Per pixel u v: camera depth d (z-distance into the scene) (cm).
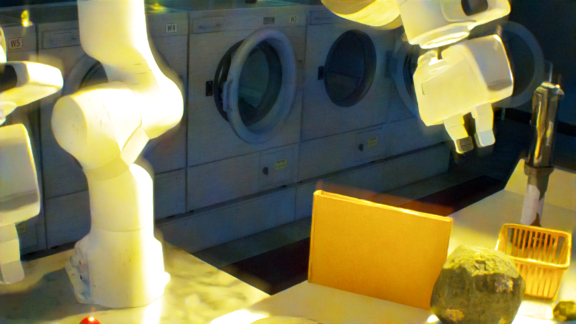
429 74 91.7
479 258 114.0
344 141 389.7
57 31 259.2
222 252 338.4
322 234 128.3
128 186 120.4
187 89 310.1
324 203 126.6
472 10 83.5
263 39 315.6
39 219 274.4
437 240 119.6
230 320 117.5
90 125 111.2
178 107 126.4
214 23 309.2
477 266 113.2
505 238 141.5
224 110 303.8
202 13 304.2
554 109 141.9
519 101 422.8
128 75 120.0
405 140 428.2
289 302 124.5
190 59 306.1
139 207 123.0
